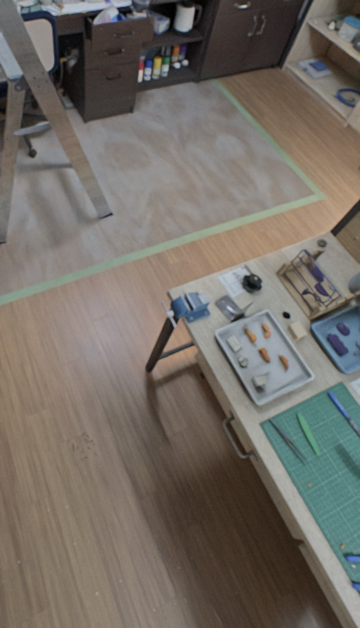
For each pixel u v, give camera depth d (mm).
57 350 1648
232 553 1304
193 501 1379
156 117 2570
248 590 1255
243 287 1031
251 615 1223
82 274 1862
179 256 1962
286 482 789
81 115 2491
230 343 932
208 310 986
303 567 1299
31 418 1492
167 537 1315
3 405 1511
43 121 2467
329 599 769
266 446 824
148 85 2673
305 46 2876
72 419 1501
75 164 1642
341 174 2391
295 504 769
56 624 1178
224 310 995
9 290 1788
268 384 895
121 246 1970
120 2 1939
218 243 2025
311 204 2230
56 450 1437
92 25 1851
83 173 1709
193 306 925
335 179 2362
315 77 2832
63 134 1481
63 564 1256
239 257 1985
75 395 1552
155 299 1817
